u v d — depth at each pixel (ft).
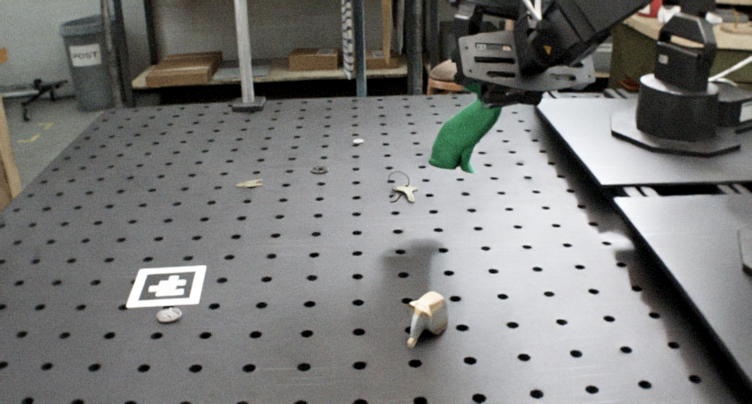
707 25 2.994
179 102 14.192
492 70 2.115
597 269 2.432
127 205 3.037
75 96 15.149
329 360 2.005
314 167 3.371
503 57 2.137
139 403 1.825
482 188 3.111
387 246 2.636
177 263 2.546
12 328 2.146
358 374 1.943
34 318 2.204
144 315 2.228
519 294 2.302
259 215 2.910
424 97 4.459
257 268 2.504
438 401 1.827
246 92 4.309
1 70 14.831
